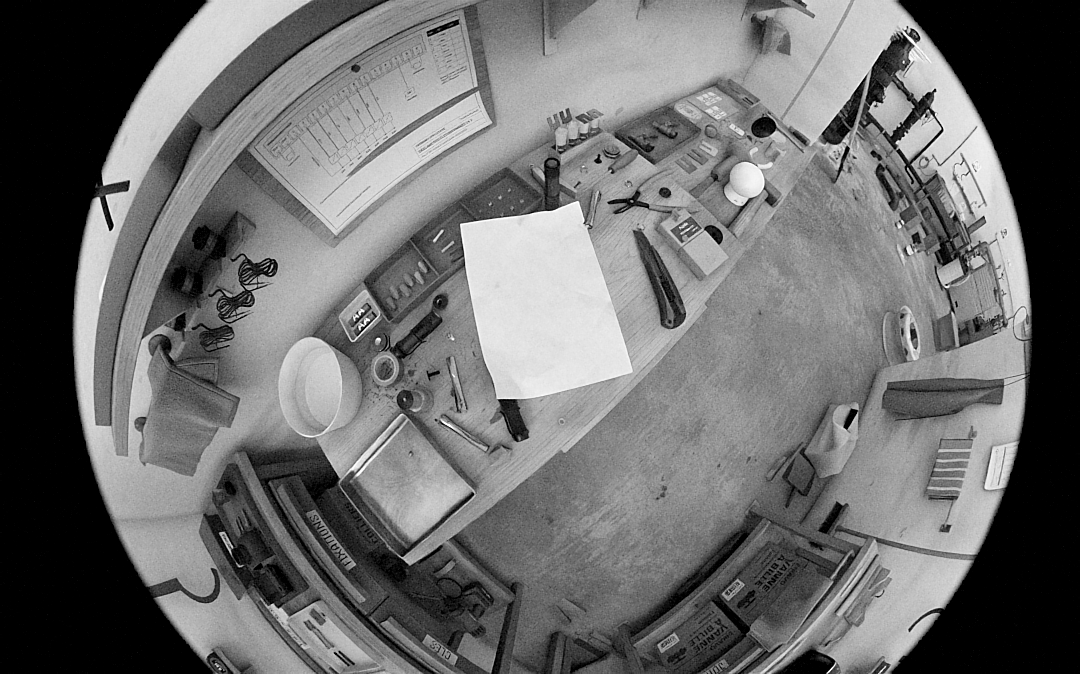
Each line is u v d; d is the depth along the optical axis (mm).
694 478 1180
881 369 1228
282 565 327
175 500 204
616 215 499
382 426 417
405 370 437
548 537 1127
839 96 533
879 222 1597
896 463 691
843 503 895
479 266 470
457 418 422
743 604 691
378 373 427
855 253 1482
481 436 416
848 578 344
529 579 1072
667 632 814
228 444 384
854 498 843
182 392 172
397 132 311
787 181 639
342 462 400
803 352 1309
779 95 797
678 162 629
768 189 580
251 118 65
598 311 458
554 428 420
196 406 198
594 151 536
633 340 449
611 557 1099
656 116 667
